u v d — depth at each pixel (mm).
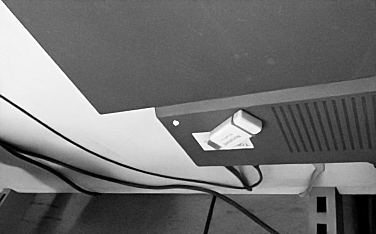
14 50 319
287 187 408
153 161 440
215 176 431
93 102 282
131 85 252
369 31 168
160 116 282
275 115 242
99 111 290
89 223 706
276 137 264
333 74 193
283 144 270
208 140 292
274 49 192
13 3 223
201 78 226
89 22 216
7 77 361
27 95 382
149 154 427
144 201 671
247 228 526
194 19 192
